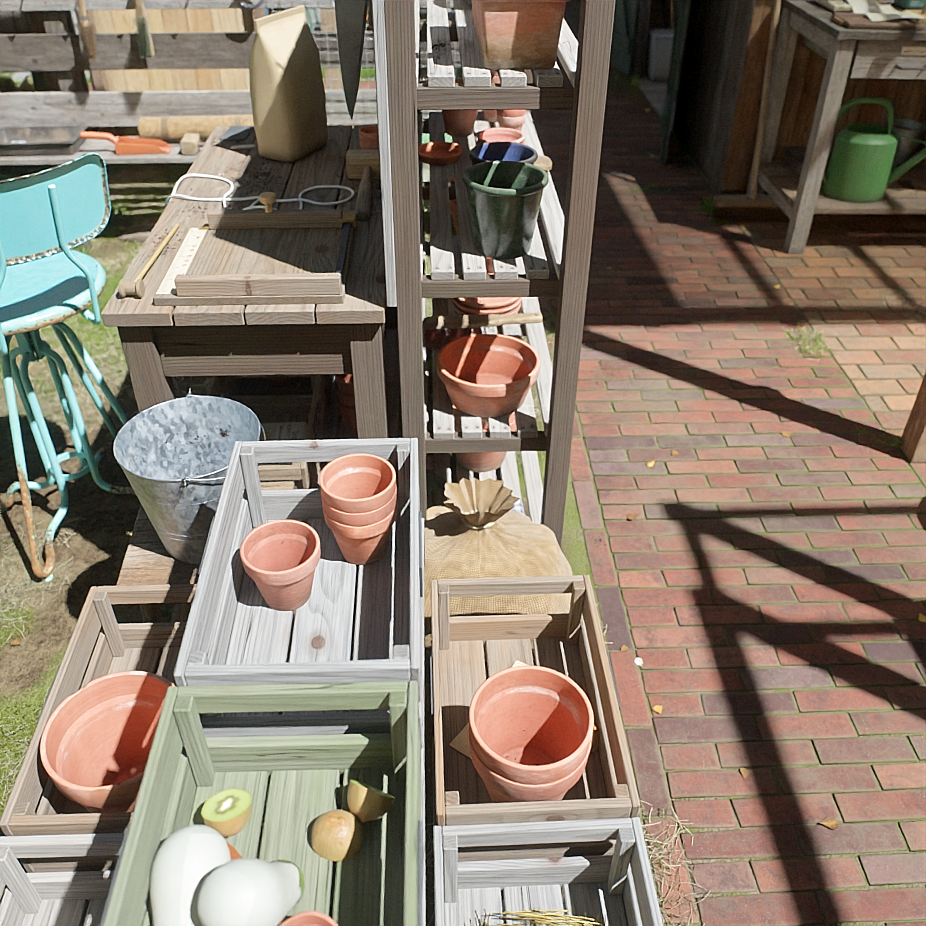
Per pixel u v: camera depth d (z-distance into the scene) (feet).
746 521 7.746
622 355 9.963
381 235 6.103
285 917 2.996
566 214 5.006
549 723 4.382
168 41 11.210
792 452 8.545
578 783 4.511
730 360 9.904
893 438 8.752
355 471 4.321
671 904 5.069
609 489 8.089
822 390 9.432
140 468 5.274
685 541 7.535
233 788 3.384
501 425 6.073
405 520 4.582
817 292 11.265
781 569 7.269
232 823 3.131
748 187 13.635
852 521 7.746
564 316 5.329
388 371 8.441
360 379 5.610
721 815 5.521
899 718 6.107
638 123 16.853
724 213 13.014
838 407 9.177
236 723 3.420
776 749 5.904
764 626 6.777
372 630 4.026
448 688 4.981
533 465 7.648
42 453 7.298
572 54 5.006
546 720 4.385
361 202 6.344
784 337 10.332
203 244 5.826
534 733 4.445
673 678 6.372
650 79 19.312
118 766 4.463
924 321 10.691
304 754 3.387
